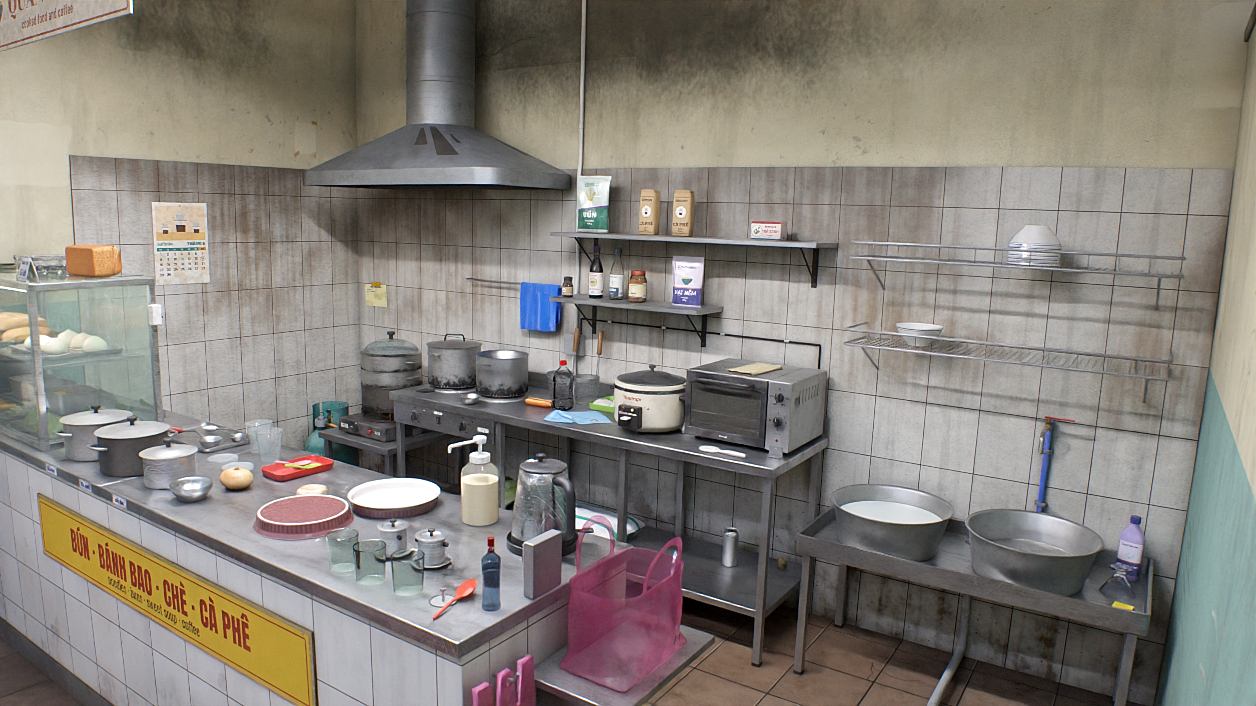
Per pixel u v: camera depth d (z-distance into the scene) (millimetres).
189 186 4016
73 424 2552
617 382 3410
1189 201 2633
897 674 3094
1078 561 2586
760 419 3143
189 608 2170
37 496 2678
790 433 3099
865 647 3295
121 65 3681
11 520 2872
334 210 4751
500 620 1670
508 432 4429
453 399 3932
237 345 4338
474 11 4028
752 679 3045
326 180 4075
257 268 4384
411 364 4356
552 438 4265
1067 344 2893
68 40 3478
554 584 1819
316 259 4689
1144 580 2773
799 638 3062
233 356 4325
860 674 3091
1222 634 1435
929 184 3089
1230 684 1251
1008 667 3137
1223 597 1503
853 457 3387
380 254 4820
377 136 4730
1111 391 2832
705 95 3564
